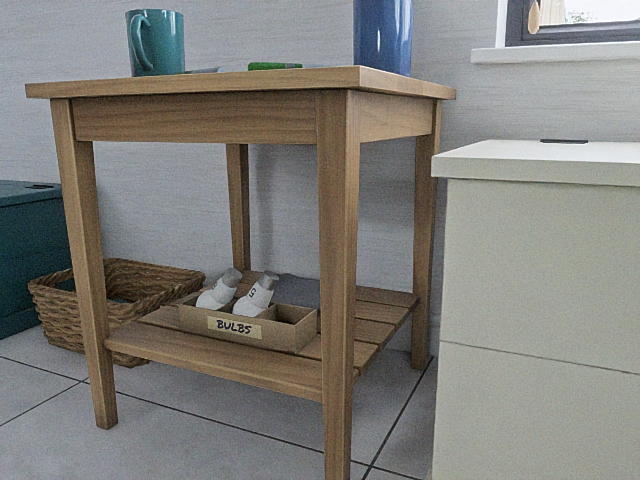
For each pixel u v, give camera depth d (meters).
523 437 0.590
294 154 1.153
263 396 0.949
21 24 1.426
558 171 0.494
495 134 0.966
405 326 1.115
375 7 0.810
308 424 0.862
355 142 0.568
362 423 0.863
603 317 0.526
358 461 0.768
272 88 0.550
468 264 0.573
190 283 1.133
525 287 0.552
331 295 0.601
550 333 0.552
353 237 0.595
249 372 0.707
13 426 0.854
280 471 0.746
